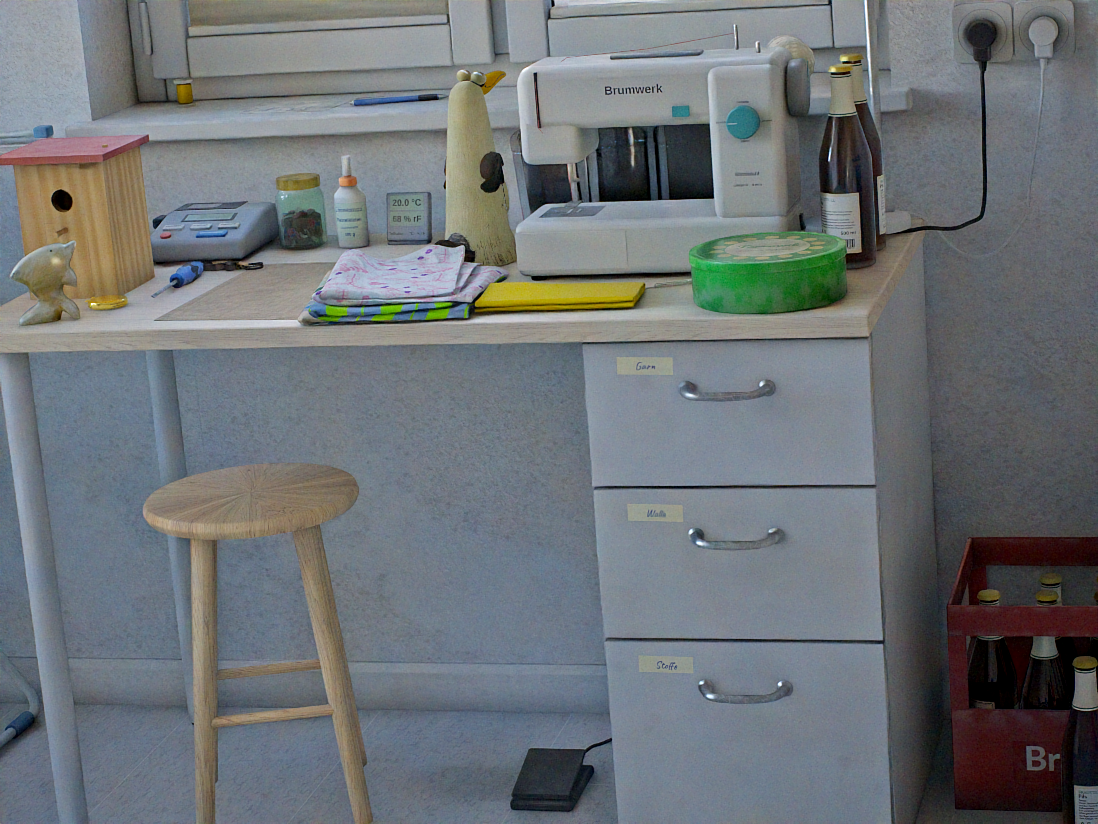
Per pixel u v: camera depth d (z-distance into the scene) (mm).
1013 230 3718
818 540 3280
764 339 3232
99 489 4173
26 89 4026
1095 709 3385
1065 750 3403
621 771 3426
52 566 3590
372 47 4037
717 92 3377
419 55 4022
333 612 3826
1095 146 3661
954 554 3862
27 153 3591
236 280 3661
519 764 3878
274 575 4138
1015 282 3737
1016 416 3786
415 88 4060
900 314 3475
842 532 3270
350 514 4079
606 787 3770
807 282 3208
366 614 4117
